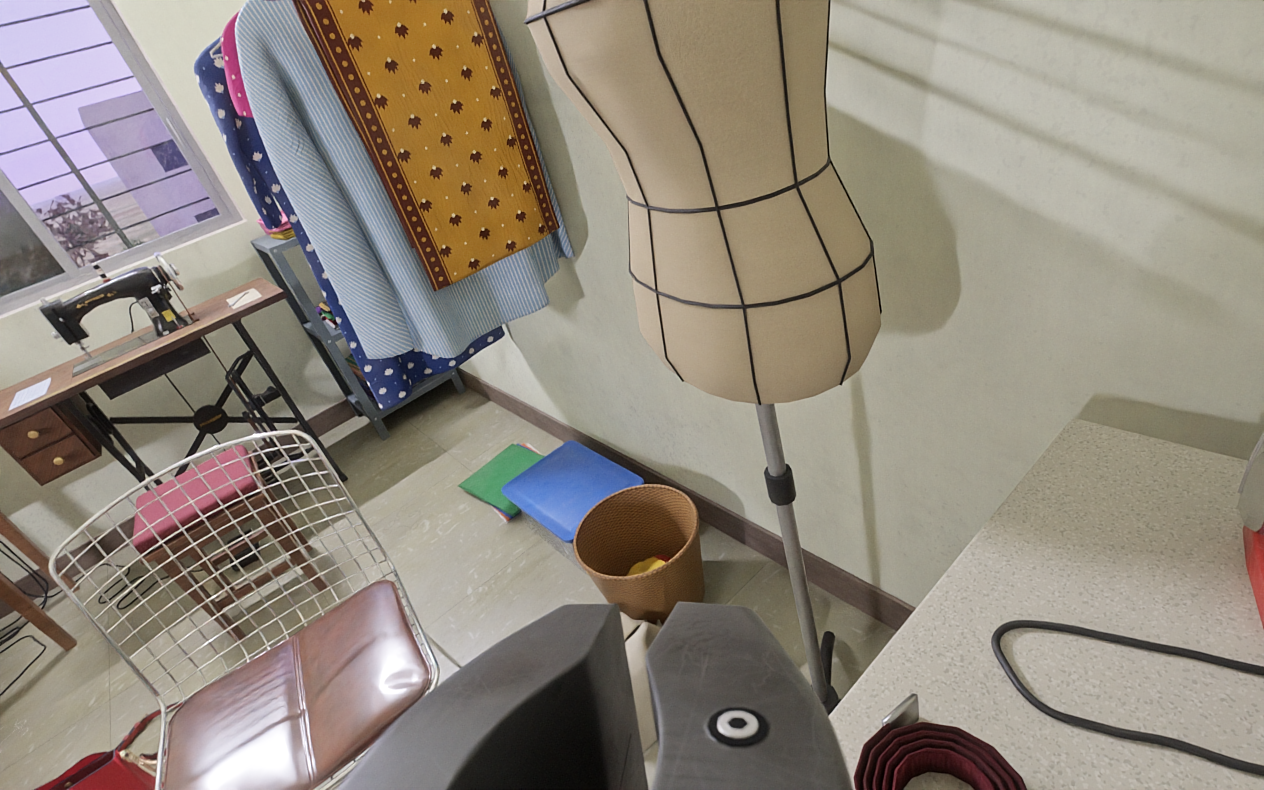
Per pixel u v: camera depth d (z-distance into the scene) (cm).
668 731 8.7
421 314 131.1
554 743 10.4
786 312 59.8
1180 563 51.8
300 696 104.5
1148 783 40.4
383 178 109.8
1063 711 45.2
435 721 9.5
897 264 88.6
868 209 87.4
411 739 9.1
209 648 190.8
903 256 87.2
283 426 281.9
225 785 91.3
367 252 122.9
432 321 132.0
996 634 50.5
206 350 219.4
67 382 196.5
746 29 47.6
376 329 128.4
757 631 11.5
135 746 166.6
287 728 98.5
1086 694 45.7
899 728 44.5
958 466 99.6
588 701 11.2
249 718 101.8
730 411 140.0
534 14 56.8
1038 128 67.0
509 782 9.5
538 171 127.9
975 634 51.6
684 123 53.6
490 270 143.1
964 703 47.5
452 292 138.9
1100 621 49.7
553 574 176.8
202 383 258.3
